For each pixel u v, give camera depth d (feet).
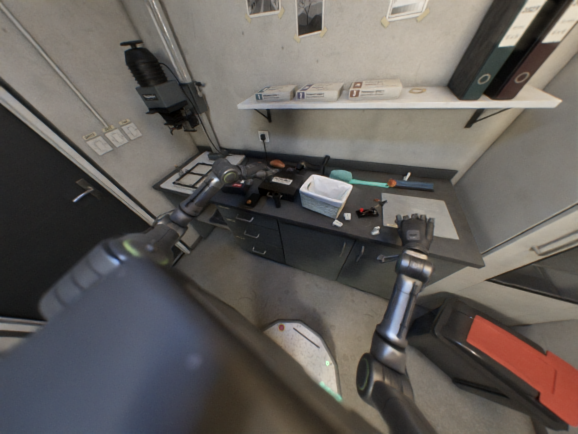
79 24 2.673
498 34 1.523
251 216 3.518
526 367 2.175
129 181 3.780
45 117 2.592
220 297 4.792
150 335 0.361
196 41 3.052
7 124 2.412
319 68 2.681
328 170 3.791
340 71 2.612
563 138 1.710
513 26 1.428
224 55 3.051
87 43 2.790
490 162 2.515
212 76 3.414
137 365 0.328
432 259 2.418
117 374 0.322
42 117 2.631
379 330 1.481
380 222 2.666
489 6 1.773
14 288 2.789
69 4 2.547
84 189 3.286
